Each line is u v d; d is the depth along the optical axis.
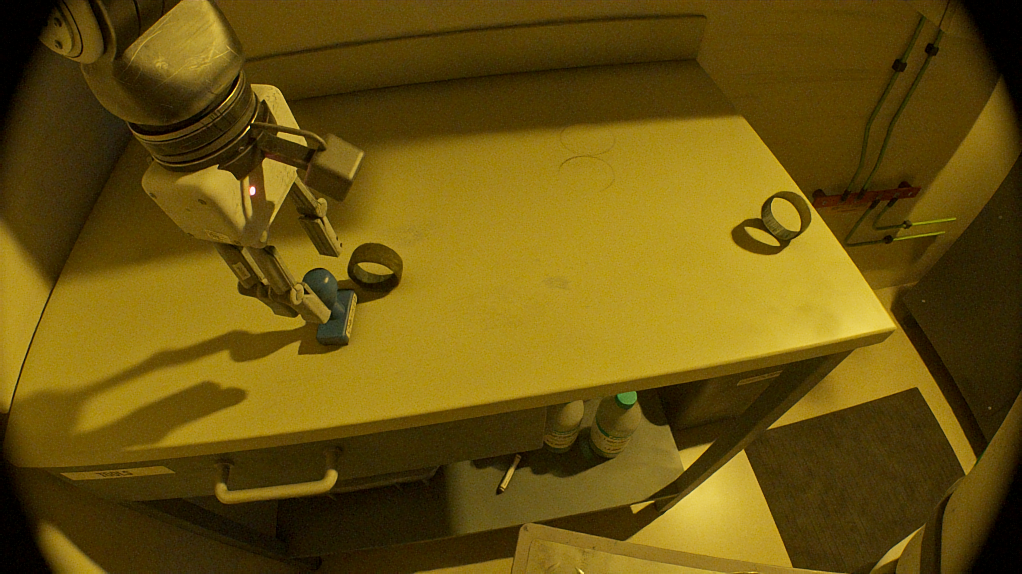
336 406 0.396
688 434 1.261
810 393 1.319
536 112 0.650
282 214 0.538
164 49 0.178
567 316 0.446
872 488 1.141
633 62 0.729
